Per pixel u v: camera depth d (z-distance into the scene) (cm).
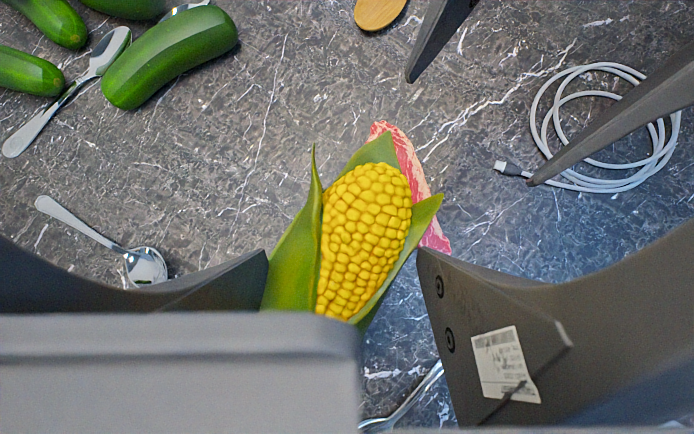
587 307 5.2
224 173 33.3
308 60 34.9
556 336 5.8
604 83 31.9
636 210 29.6
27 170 35.2
